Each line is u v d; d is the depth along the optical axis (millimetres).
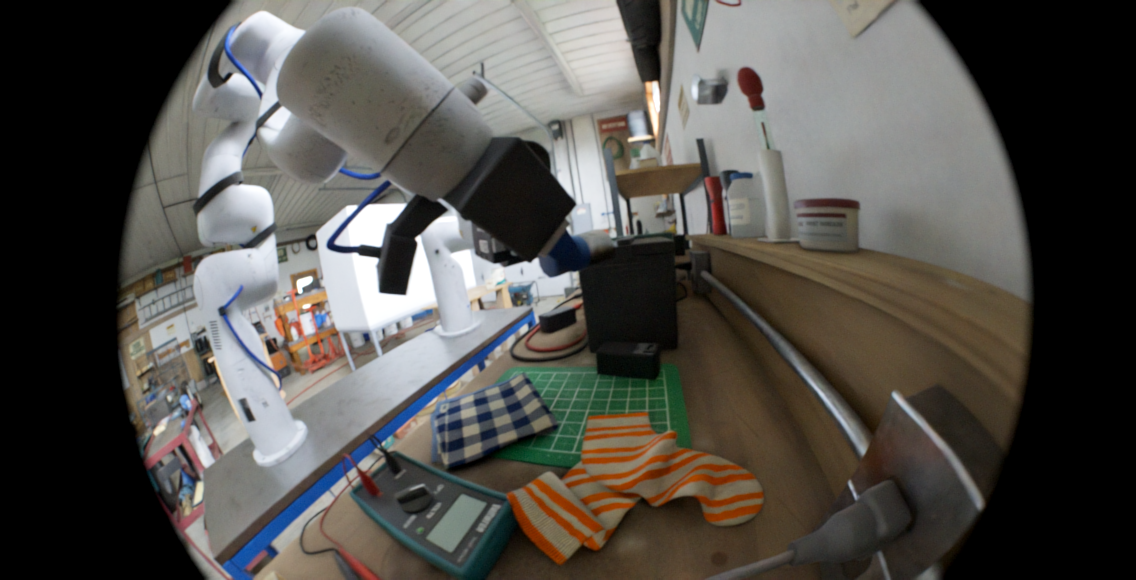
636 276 444
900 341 77
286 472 159
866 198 193
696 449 231
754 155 547
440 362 512
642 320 463
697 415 283
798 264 192
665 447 213
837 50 111
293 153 95
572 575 126
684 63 874
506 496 173
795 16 137
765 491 154
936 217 74
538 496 190
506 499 171
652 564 125
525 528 156
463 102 120
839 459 123
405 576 106
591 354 504
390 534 138
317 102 62
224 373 125
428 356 554
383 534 143
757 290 354
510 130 4672
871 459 59
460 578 105
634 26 905
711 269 677
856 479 65
